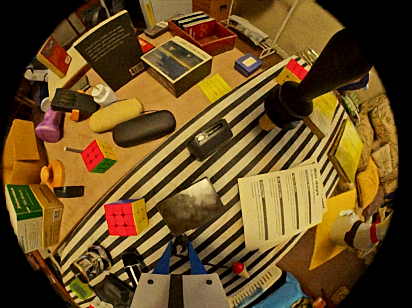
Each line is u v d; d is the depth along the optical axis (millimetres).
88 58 187
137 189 254
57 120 287
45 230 215
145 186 255
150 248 243
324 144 280
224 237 250
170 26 319
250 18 1042
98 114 286
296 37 853
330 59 68
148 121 287
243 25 938
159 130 293
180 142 266
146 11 453
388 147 374
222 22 1166
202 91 341
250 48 1194
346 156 251
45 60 199
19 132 188
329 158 274
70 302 358
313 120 257
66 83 344
